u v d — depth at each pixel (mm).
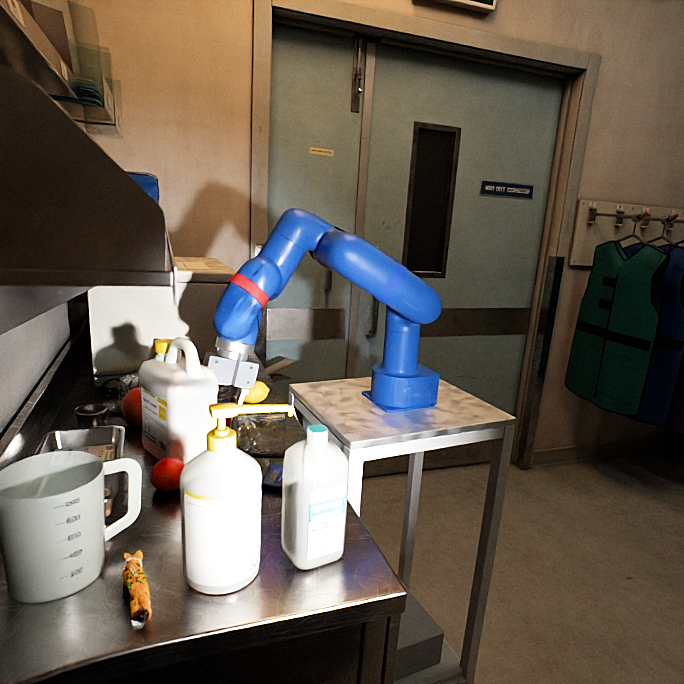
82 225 400
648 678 1603
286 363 2065
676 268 2304
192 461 593
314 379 2435
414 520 1512
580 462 3026
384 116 2215
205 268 1272
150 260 423
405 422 1052
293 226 976
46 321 1114
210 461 576
